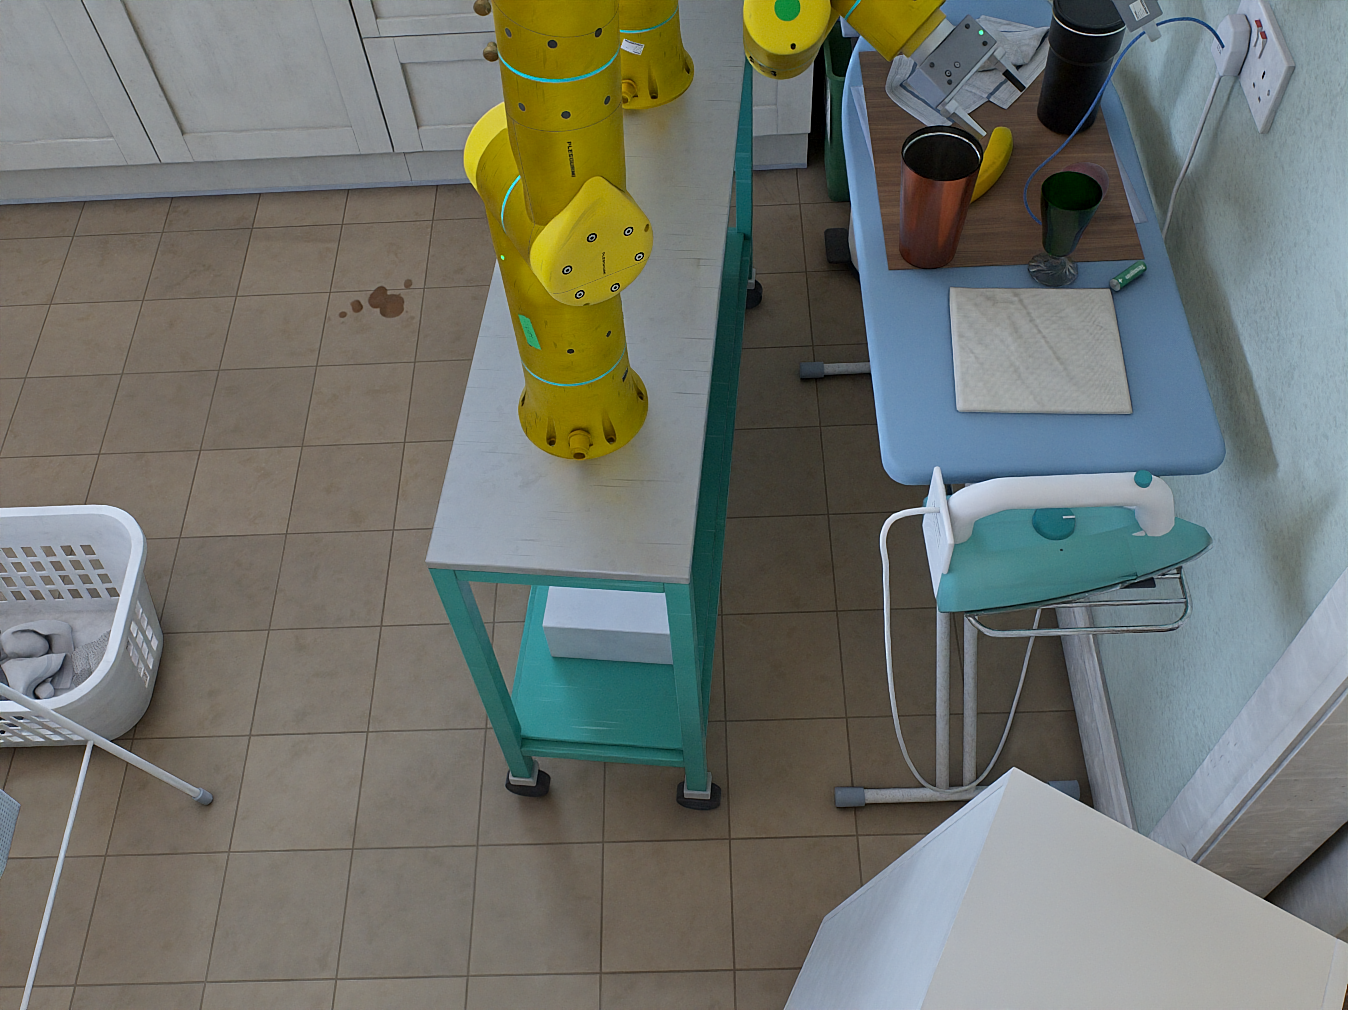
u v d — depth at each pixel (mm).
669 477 1549
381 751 2180
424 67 2600
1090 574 1289
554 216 1203
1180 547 1304
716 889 2024
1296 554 1345
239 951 2009
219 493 2489
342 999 1961
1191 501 1639
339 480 2492
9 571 2270
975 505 1230
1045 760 2113
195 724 2224
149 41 2543
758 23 1498
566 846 2074
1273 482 1394
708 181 1823
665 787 2120
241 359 2673
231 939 2019
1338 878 1617
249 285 2787
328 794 2143
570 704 1969
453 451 1586
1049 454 1380
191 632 2324
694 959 1968
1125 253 1530
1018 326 1474
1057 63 1570
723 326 2367
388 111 2680
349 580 2367
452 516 1534
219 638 2315
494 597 2332
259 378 2642
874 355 1469
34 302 2791
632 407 1574
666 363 1646
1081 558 1275
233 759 2185
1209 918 1213
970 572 1268
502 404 1623
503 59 1094
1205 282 1566
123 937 2030
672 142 1871
